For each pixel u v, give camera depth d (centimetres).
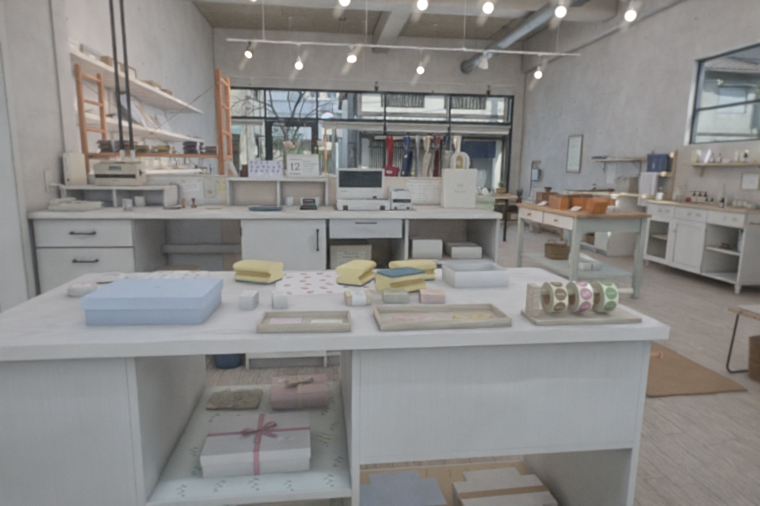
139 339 100.2
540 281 156.9
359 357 108.3
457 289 145.1
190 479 116.5
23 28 253.6
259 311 120.6
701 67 581.8
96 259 264.1
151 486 111.9
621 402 118.4
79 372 101.5
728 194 535.8
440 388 112.0
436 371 111.2
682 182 603.4
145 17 592.4
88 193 311.4
